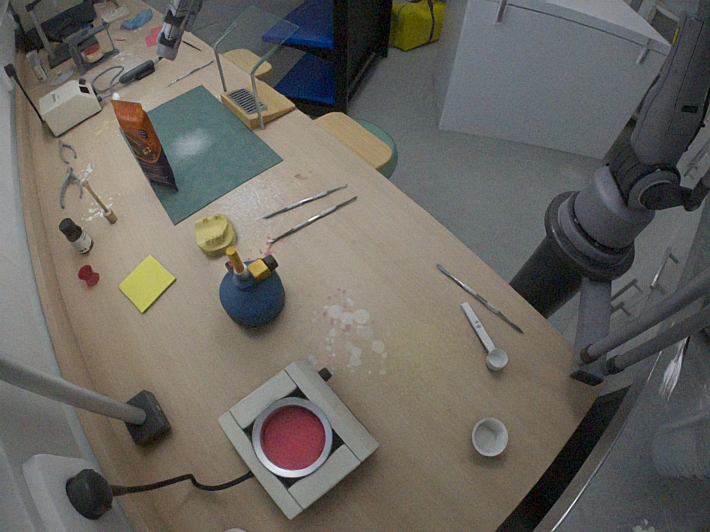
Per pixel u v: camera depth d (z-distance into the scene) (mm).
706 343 407
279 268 548
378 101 2112
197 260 551
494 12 1346
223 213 601
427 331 503
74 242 517
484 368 475
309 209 608
